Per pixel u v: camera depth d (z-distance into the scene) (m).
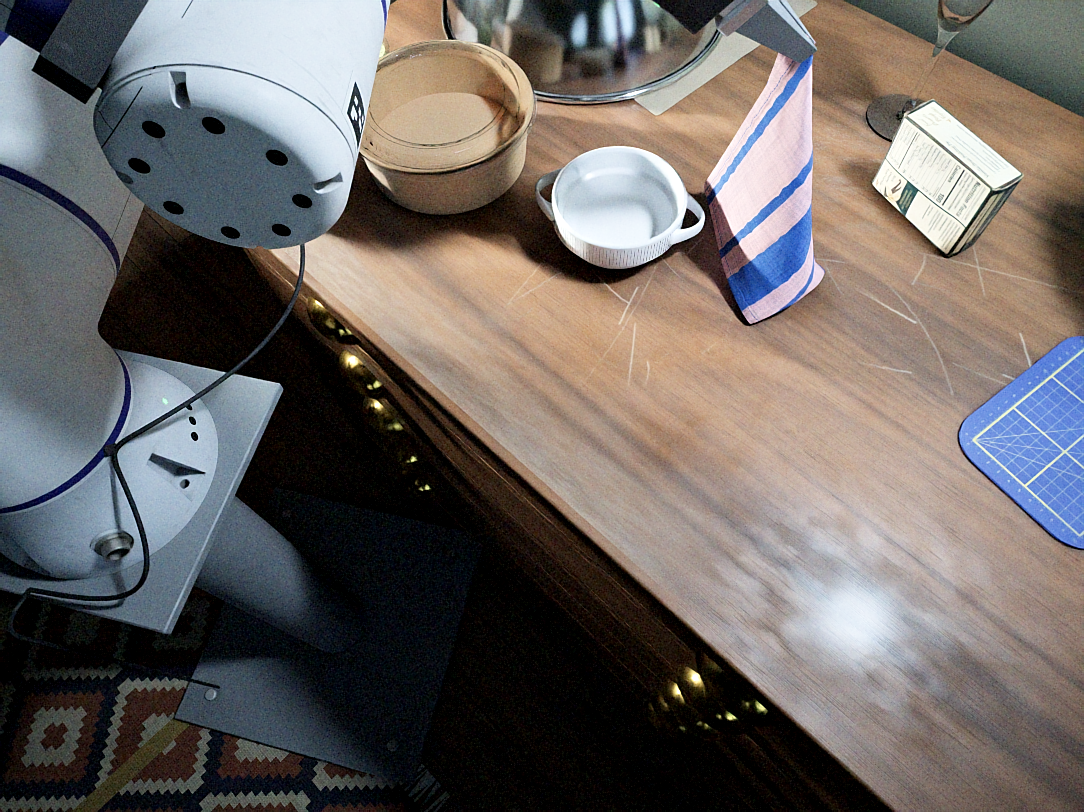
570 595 0.919
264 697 1.257
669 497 0.580
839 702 0.507
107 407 0.534
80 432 0.513
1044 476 0.575
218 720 1.242
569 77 0.769
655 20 0.743
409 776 1.194
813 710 0.505
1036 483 0.572
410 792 1.198
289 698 1.255
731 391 0.622
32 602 1.358
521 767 1.210
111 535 0.578
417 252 0.702
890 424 0.603
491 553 1.192
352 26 0.319
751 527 0.567
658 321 0.657
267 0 0.286
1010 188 0.608
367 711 1.242
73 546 0.573
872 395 0.616
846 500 0.574
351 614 1.224
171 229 1.773
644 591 0.550
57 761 1.232
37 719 1.264
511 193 0.733
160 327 1.641
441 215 0.722
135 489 0.578
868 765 0.489
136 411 0.570
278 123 0.275
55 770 1.226
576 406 0.620
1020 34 0.770
